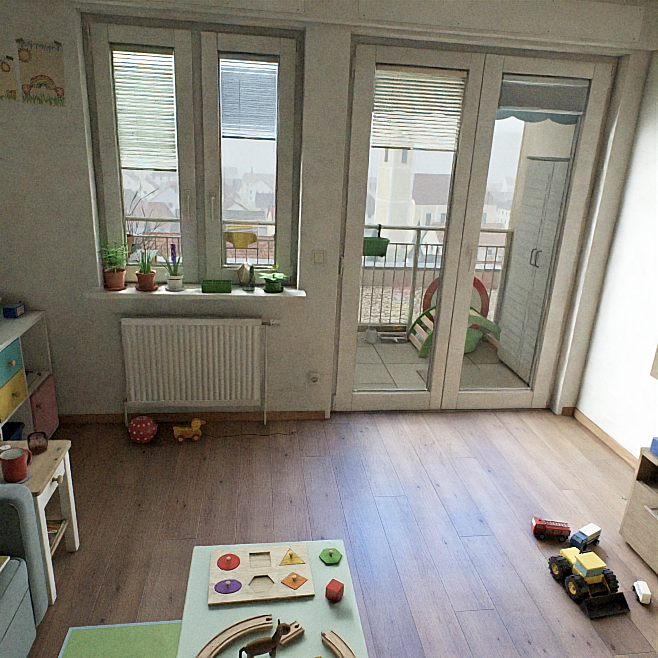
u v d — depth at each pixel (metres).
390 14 2.803
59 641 1.931
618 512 2.804
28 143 2.851
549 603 2.209
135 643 1.932
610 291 3.463
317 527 2.576
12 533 1.756
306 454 3.178
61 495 2.251
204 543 2.436
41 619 1.918
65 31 2.710
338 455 3.185
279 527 2.562
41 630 1.970
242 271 3.249
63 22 2.696
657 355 2.577
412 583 2.274
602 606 2.195
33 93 2.778
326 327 3.402
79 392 3.331
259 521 2.596
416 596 2.208
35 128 2.832
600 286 3.556
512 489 2.950
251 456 3.128
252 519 2.607
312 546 1.759
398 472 3.049
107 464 2.980
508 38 2.981
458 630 2.062
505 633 2.059
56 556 2.316
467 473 3.075
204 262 3.271
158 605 2.101
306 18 2.765
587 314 3.611
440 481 2.987
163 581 2.216
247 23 2.833
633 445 3.244
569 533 2.557
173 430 3.361
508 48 3.099
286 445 3.261
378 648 1.970
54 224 2.998
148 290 3.092
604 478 3.097
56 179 2.925
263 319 3.332
